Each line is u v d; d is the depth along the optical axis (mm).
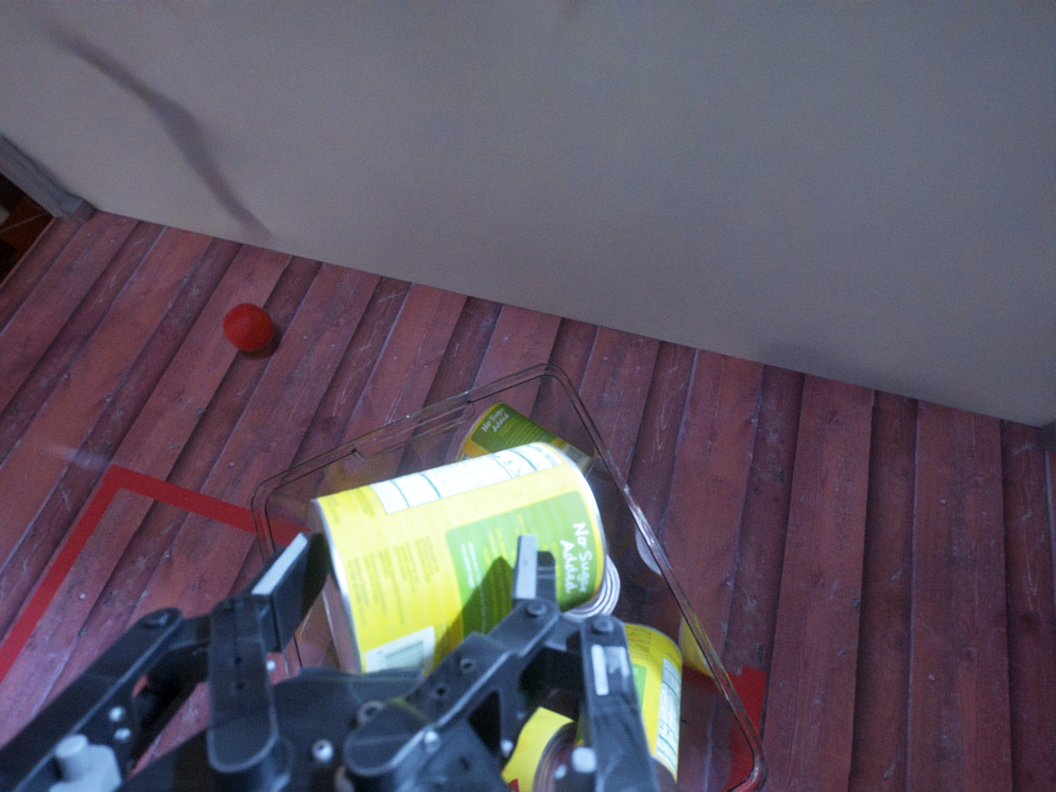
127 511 677
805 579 608
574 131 472
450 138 521
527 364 732
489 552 201
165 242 846
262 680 126
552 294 713
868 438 669
